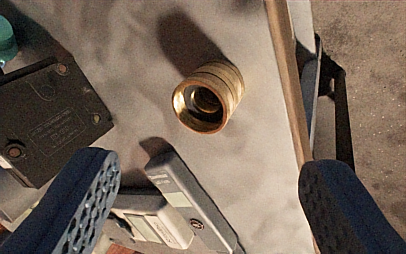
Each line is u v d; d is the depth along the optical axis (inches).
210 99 5.50
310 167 2.69
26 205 8.32
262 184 6.45
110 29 5.55
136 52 5.62
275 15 3.96
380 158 40.11
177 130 6.65
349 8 30.07
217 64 4.59
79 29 5.98
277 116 4.99
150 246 13.93
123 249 29.34
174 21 4.72
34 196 8.49
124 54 5.83
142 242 14.14
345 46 32.69
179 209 7.87
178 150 7.18
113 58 6.07
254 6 3.93
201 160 6.98
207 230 7.90
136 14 5.00
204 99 5.10
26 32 7.00
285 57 4.35
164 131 6.93
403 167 39.33
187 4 4.40
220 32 4.45
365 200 2.14
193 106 4.77
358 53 32.51
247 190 6.89
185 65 5.24
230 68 4.62
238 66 4.70
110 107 7.39
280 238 7.62
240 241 8.87
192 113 4.90
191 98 4.70
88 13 5.55
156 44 5.24
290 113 4.89
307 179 2.75
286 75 4.48
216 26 4.42
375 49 31.43
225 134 5.95
